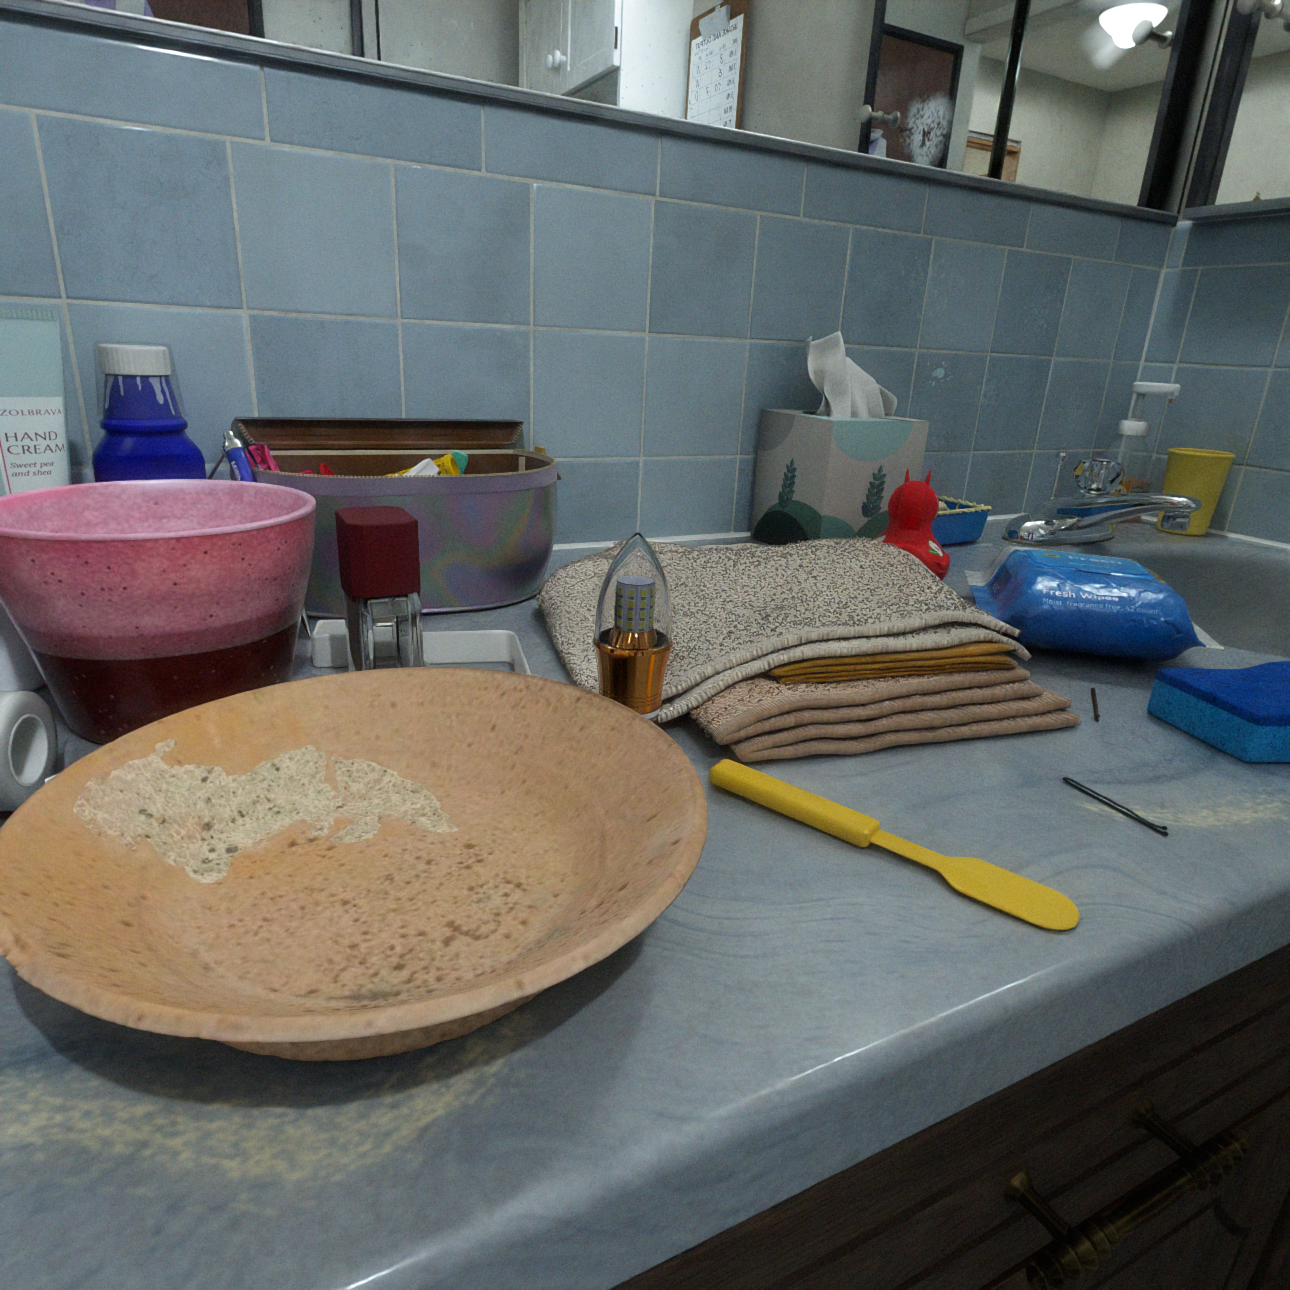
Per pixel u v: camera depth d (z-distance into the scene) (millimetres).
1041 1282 287
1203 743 443
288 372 636
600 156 691
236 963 242
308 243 615
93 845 257
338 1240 180
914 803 369
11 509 390
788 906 296
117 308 576
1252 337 968
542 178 676
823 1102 226
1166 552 943
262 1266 175
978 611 501
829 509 764
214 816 299
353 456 640
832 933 284
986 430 993
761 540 853
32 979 186
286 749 332
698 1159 208
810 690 421
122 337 582
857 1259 283
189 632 360
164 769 298
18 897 215
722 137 727
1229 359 992
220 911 263
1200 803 381
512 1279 190
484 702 359
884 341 884
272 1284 171
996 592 601
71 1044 225
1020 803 373
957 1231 311
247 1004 211
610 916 230
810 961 270
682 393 794
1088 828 356
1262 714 414
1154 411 1076
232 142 576
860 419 760
